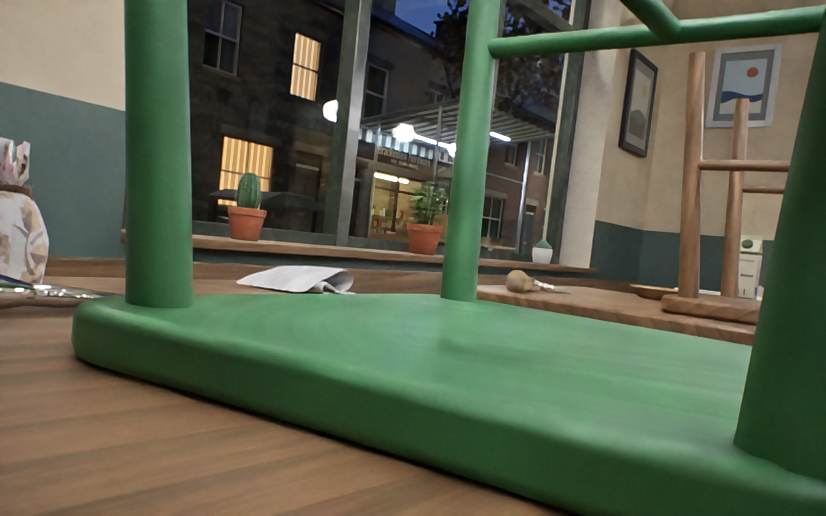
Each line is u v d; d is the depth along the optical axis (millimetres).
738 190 1526
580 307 1212
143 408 295
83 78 1307
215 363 309
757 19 522
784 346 202
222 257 1594
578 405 247
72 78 1292
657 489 208
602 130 3338
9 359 360
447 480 245
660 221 3857
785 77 3550
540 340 414
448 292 633
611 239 3537
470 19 658
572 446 222
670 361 389
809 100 203
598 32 591
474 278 638
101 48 1329
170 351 324
